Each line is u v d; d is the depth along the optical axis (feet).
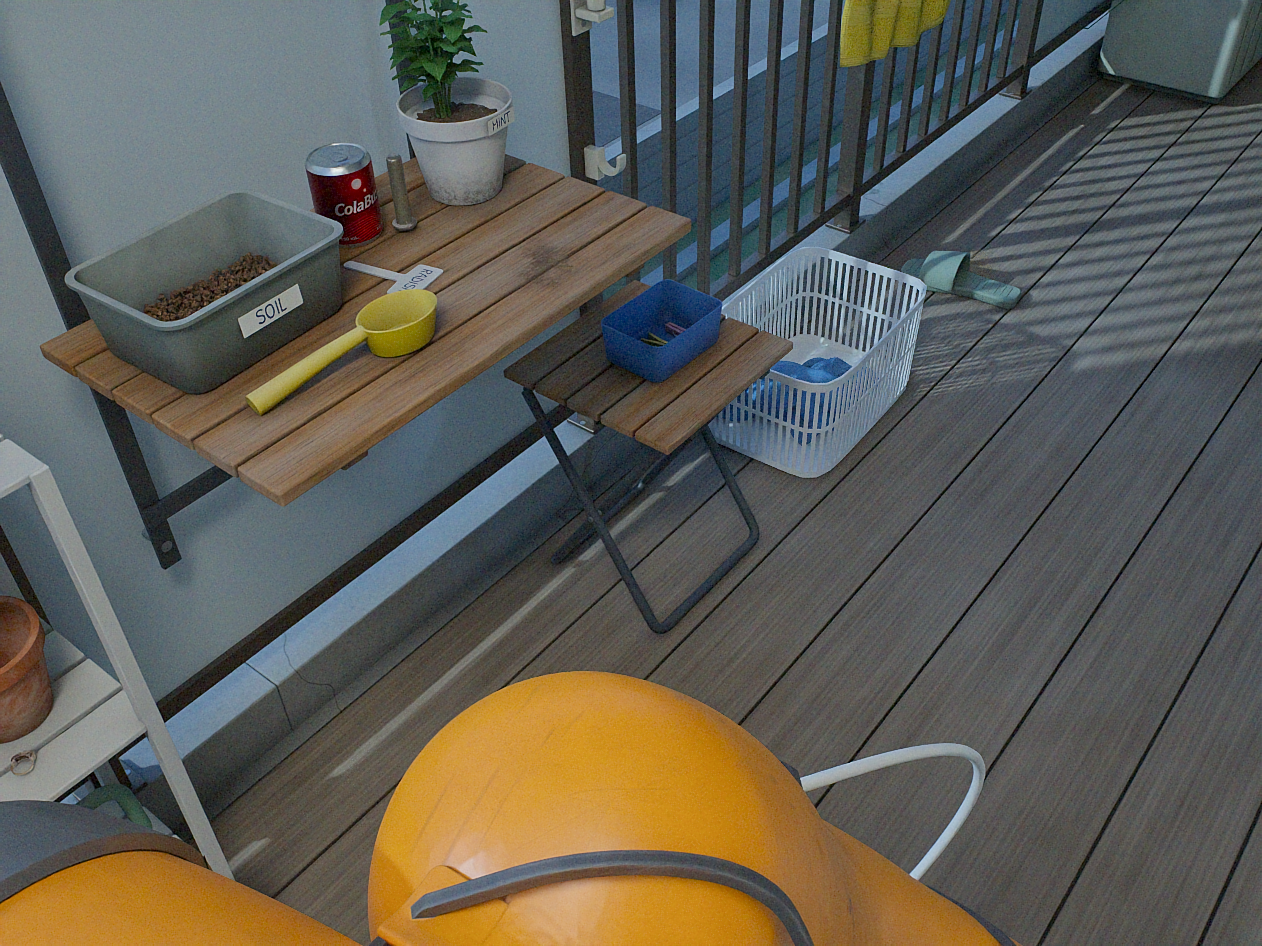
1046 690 5.613
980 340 7.886
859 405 6.796
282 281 3.506
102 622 3.357
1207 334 7.826
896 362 7.041
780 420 6.638
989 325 7.969
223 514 4.804
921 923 1.398
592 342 5.638
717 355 5.509
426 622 6.045
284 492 3.135
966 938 1.455
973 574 6.205
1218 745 5.352
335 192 3.951
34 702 3.593
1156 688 5.606
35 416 3.970
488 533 6.185
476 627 6.007
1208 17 10.093
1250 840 4.984
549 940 0.736
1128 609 5.992
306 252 3.527
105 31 3.650
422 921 0.744
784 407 6.999
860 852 1.396
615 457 6.913
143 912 0.663
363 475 5.382
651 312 5.646
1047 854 4.958
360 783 5.309
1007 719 5.490
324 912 4.838
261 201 3.802
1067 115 10.449
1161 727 5.483
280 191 4.405
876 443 7.055
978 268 8.528
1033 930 4.705
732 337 5.619
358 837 5.100
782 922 0.777
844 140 7.961
